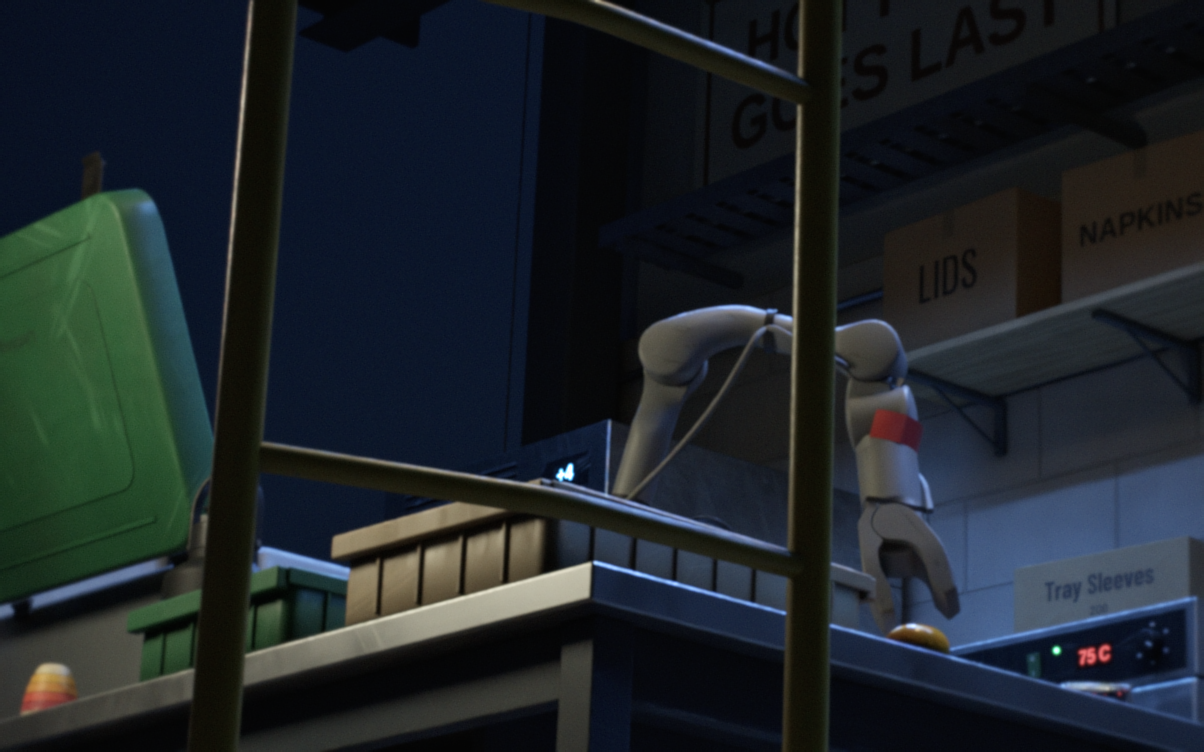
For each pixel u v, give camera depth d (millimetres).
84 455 3714
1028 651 5125
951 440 6470
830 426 1790
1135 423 6089
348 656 2879
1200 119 6257
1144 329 5904
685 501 6083
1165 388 6050
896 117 6438
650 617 2670
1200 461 5939
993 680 2924
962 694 2894
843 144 6547
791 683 1741
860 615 6330
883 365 3410
